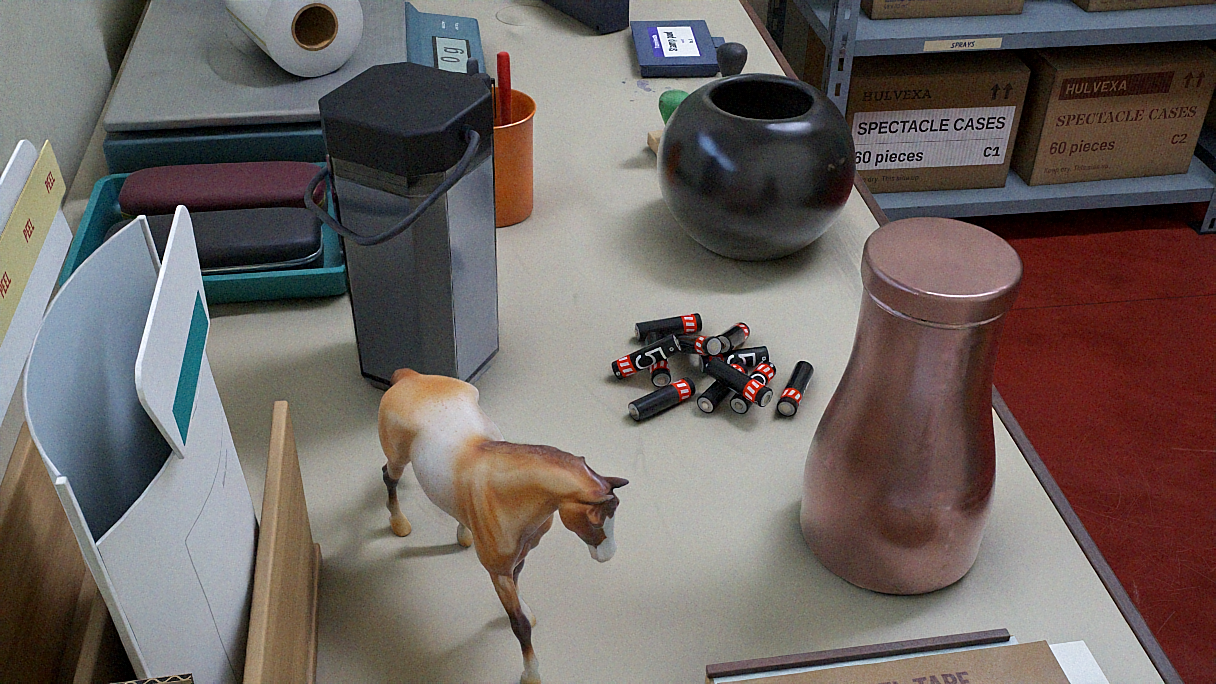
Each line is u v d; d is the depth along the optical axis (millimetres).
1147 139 2577
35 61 1094
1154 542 1917
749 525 771
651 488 797
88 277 548
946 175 2553
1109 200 2581
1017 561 750
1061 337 2350
